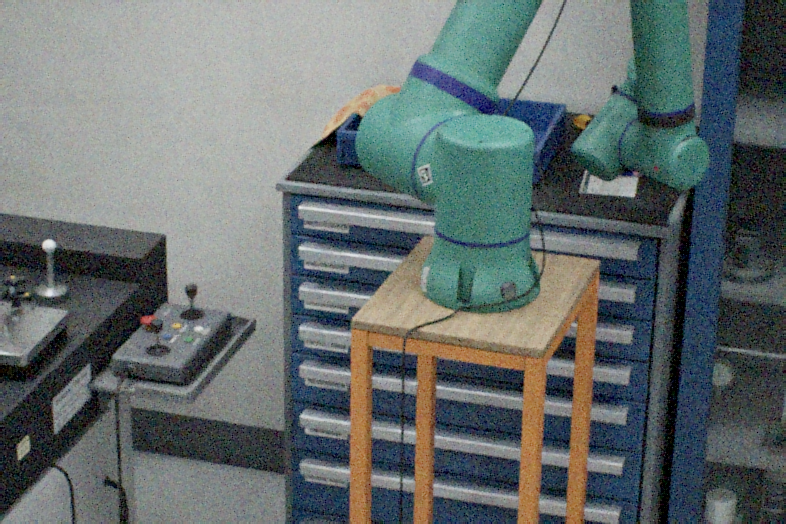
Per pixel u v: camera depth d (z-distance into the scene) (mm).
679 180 3478
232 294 4650
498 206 3179
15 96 4619
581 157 3606
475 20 3305
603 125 3593
